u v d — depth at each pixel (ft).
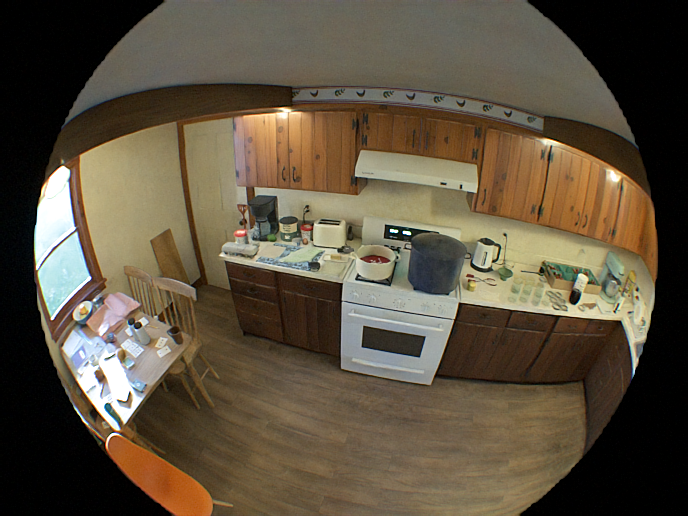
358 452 5.419
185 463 4.434
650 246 3.558
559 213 5.177
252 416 6.114
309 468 4.989
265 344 8.391
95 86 0.864
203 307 9.695
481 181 5.498
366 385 7.205
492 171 5.324
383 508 4.040
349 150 5.999
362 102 5.384
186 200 9.188
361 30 1.290
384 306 6.166
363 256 6.648
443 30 1.080
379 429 5.984
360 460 5.225
